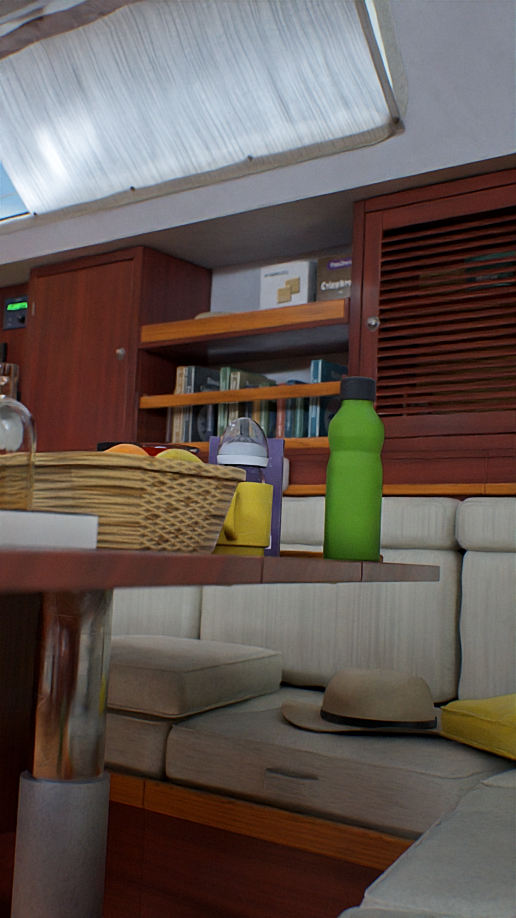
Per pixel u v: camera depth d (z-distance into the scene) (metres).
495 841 1.077
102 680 1.127
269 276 2.694
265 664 2.103
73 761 1.100
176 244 2.793
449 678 2.041
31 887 1.083
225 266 2.984
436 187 2.250
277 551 1.512
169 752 1.759
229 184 2.495
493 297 2.184
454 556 2.071
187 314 2.925
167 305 2.864
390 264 2.469
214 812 1.652
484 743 1.546
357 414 1.400
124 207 2.712
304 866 1.548
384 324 2.303
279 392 2.474
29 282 3.080
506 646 1.948
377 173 2.263
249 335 2.538
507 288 2.132
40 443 2.977
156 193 2.625
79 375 2.902
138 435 2.749
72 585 0.574
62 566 0.564
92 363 2.874
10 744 1.298
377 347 2.303
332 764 1.564
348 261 2.544
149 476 1.024
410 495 2.214
